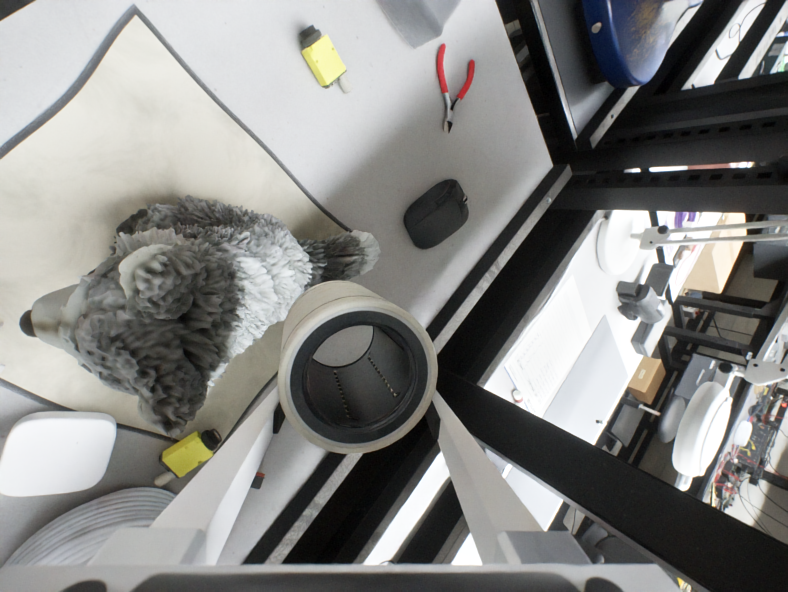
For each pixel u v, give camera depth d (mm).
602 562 1987
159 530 70
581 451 456
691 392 2793
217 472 93
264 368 452
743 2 1031
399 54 477
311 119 428
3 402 321
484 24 549
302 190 435
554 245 788
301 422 135
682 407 2568
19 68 288
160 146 348
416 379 145
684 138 618
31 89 294
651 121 807
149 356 208
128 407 375
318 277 418
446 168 561
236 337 282
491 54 569
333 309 132
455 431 126
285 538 485
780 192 476
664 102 827
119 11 315
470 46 542
